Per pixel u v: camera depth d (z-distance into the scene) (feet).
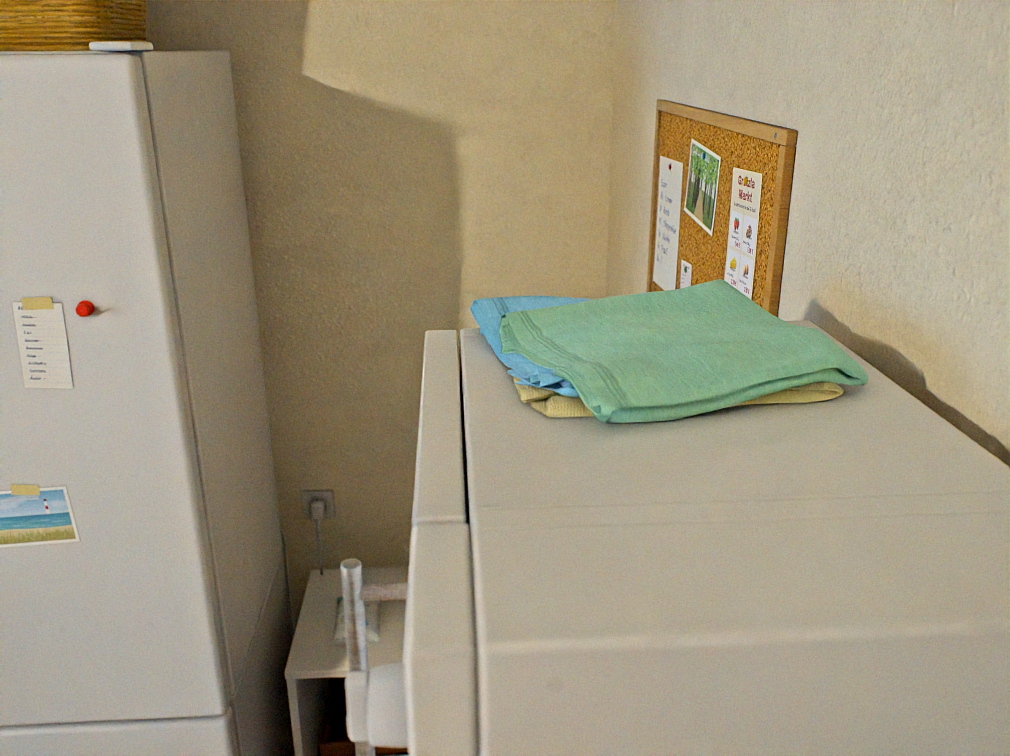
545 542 1.478
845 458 1.774
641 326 2.311
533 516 1.560
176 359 4.644
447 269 6.701
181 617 5.164
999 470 1.721
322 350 6.866
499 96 6.283
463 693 1.249
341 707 7.777
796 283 3.060
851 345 2.651
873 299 2.506
